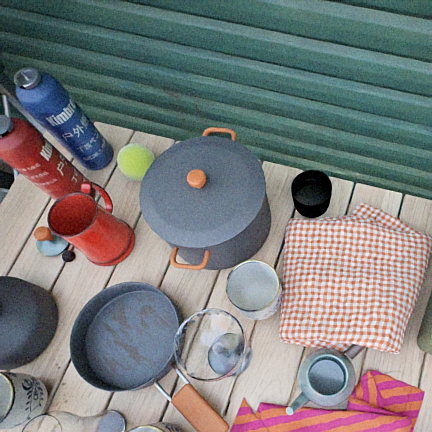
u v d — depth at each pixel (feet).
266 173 2.261
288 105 2.892
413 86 2.378
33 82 1.759
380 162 3.215
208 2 2.279
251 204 1.767
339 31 2.187
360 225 1.966
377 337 1.679
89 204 1.955
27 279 2.112
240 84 2.889
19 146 1.726
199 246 1.723
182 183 1.802
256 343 1.941
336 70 2.450
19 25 3.001
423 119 2.601
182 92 3.149
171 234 1.739
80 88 3.609
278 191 2.219
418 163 3.034
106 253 2.004
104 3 2.560
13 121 1.729
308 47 2.367
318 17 2.151
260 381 1.881
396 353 1.816
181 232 1.733
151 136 2.386
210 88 2.989
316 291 1.851
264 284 1.994
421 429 1.778
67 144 2.077
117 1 2.526
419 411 1.804
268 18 2.254
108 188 2.278
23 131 1.732
